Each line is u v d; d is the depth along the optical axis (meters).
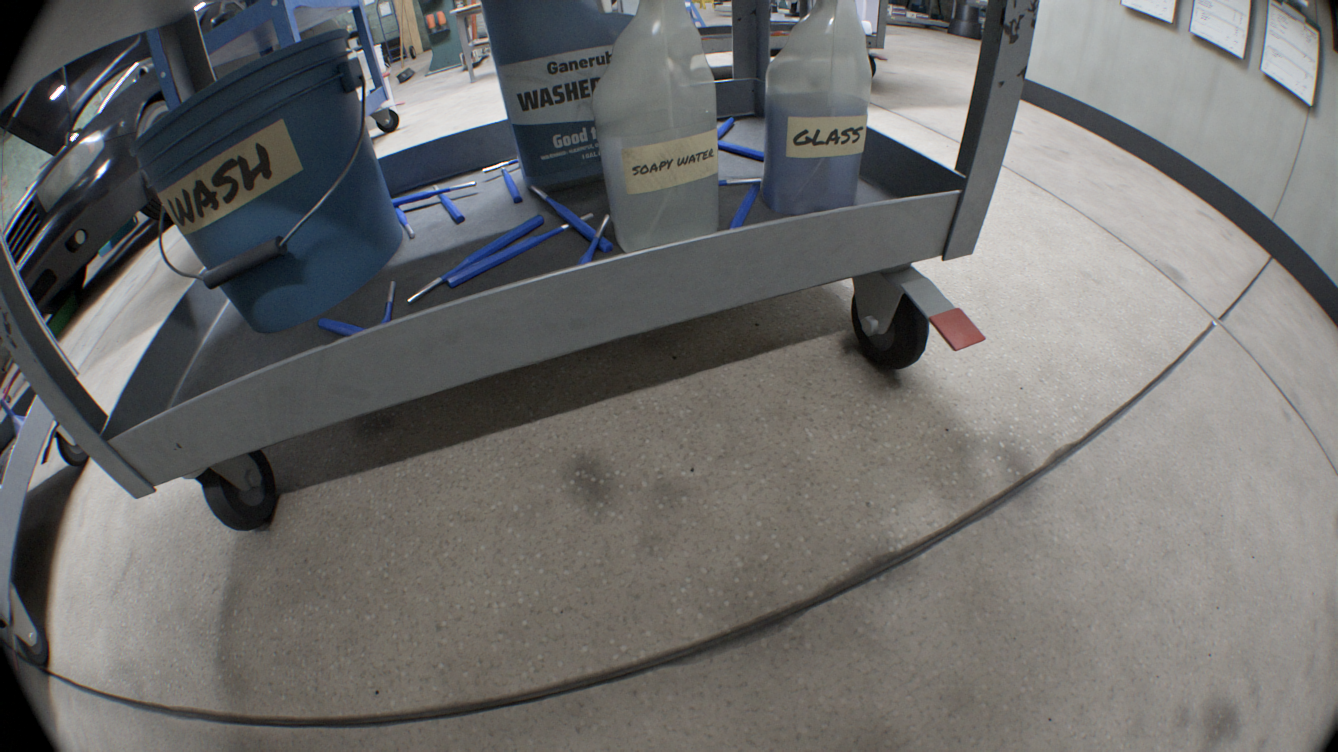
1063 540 0.294
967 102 1.303
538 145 0.429
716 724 0.239
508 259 0.376
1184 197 0.854
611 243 0.370
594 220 0.415
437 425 0.424
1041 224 0.661
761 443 0.392
